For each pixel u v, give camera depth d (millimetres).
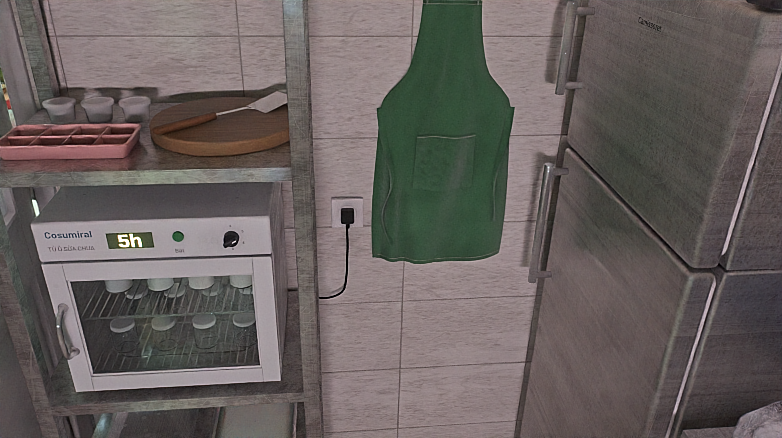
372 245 1733
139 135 1255
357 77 1531
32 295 1566
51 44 1424
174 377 1372
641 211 1203
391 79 1542
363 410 2032
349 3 1450
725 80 941
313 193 1588
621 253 1290
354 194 1675
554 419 1705
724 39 941
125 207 1240
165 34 1440
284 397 1405
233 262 1256
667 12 1093
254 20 1446
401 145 1590
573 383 1565
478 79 1541
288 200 1663
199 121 1254
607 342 1367
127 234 1202
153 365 1402
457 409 2072
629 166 1245
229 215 1219
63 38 1421
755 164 976
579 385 1527
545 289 1746
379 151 1615
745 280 1068
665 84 1106
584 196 1465
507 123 1602
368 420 2054
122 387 1370
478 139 1608
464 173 1641
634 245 1234
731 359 1149
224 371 1378
